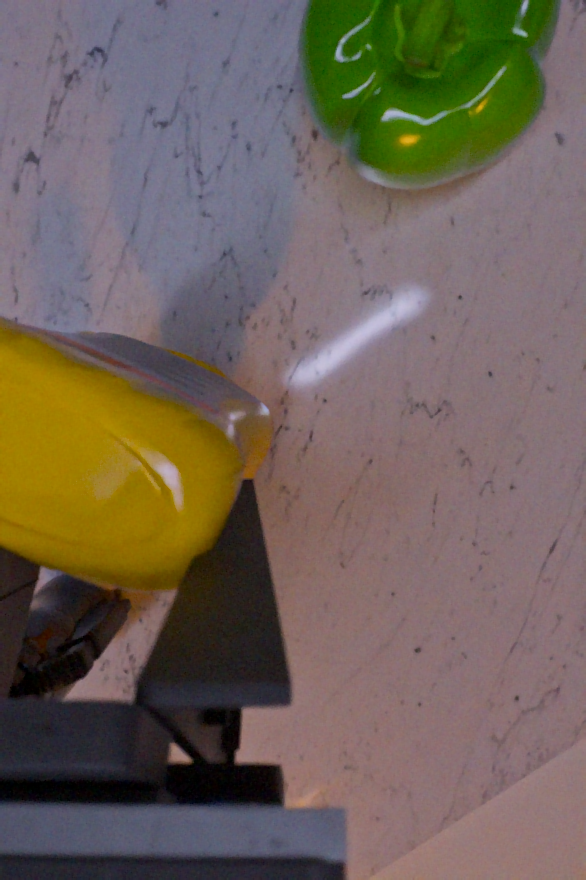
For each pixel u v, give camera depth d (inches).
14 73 10.01
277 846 2.47
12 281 10.50
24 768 2.49
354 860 11.84
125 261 10.38
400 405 10.56
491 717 11.31
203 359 10.57
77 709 2.61
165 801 3.14
